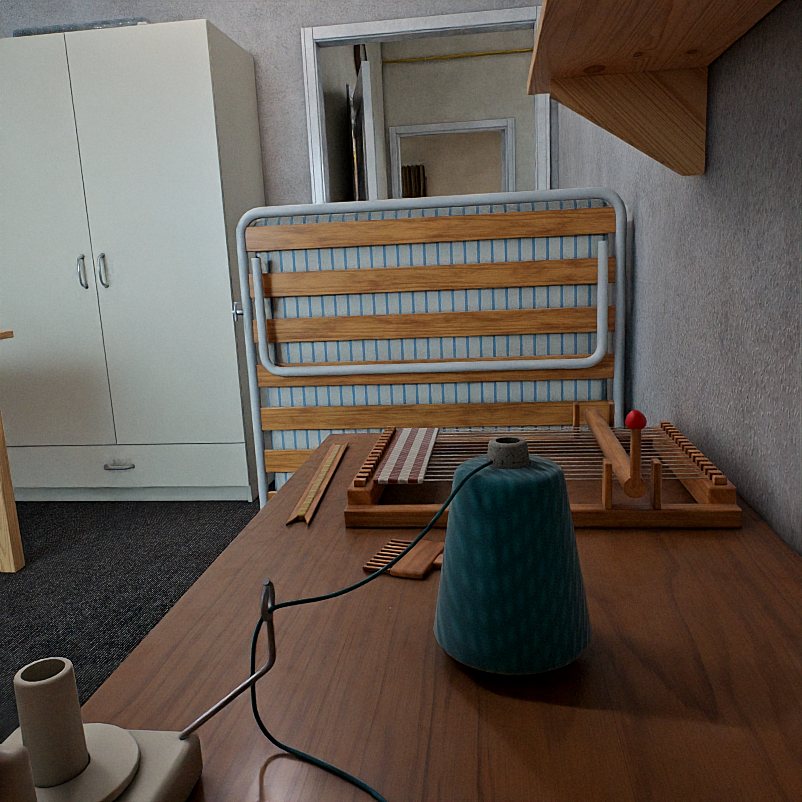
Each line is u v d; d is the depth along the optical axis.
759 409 0.837
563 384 1.646
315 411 1.721
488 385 1.668
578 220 1.559
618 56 0.916
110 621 2.223
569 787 0.423
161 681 0.552
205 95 2.917
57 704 0.385
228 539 2.841
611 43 0.856
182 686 0.545
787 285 0.749
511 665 0.509
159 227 3.051
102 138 3.005
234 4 3.387
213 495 3.317
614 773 0.433
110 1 3.455
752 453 0.864
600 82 1.011
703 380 1.062
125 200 3.046
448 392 1.683
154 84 2.934
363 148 3.931
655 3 0.721
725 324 0.955
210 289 3.077
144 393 3.210
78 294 3.156
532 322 1.615
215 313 3.095
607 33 0.815
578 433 1.053
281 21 3.376
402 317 1.650
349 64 4.598
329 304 1.677
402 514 0.837
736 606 0.623
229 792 0.433
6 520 2.583
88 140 3.014
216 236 3.028
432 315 1.640
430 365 1.632
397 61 5.886
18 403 3.298
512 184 5.995
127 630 2.162
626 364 1.692
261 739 0.479
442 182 10.352
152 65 2.920
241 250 1.658
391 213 1.626
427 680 0.537
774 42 0.770
